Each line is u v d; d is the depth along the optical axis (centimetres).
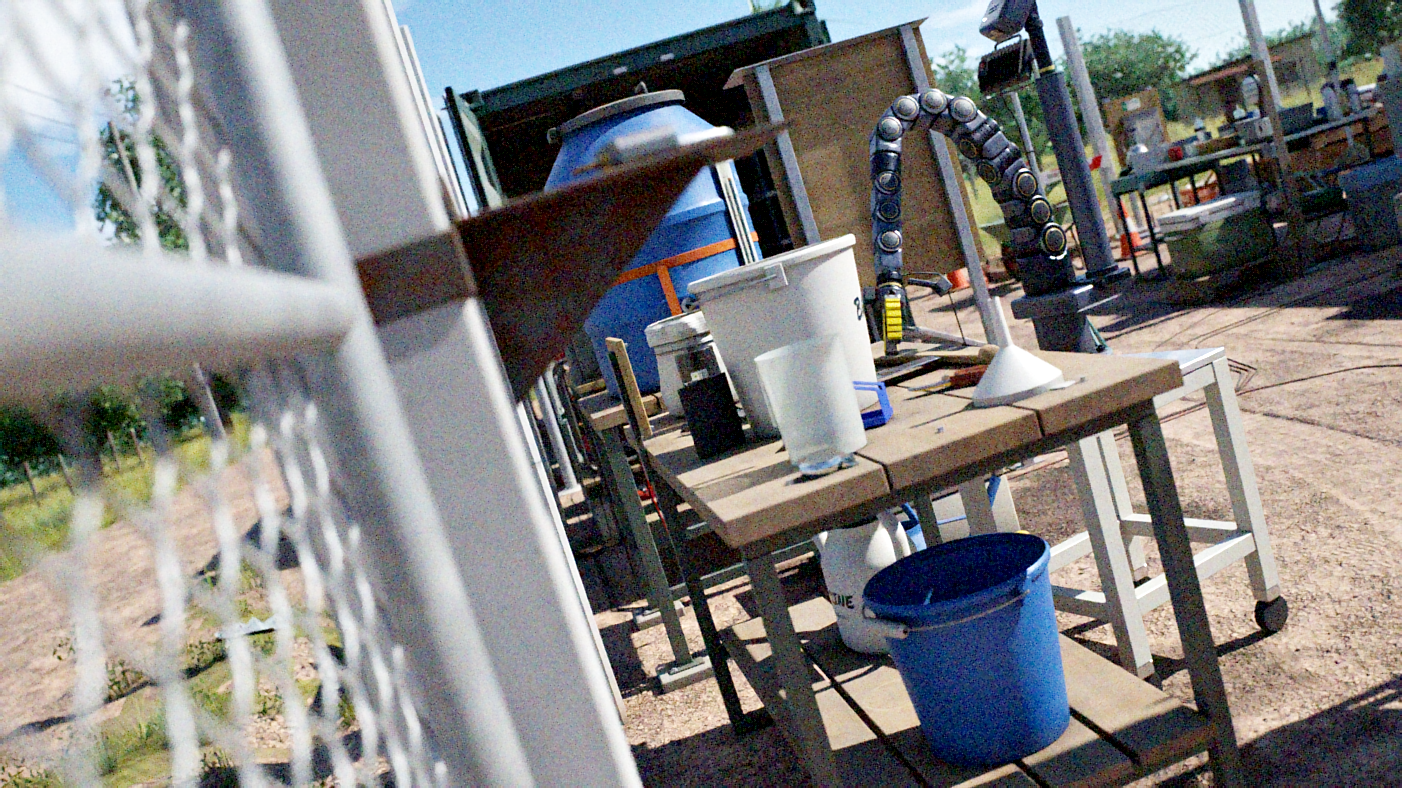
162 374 31.7
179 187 3984.5
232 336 35.2
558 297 82.8
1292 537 262.1
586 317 83.2
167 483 35.4
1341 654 202.1
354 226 73.1
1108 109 1088.7
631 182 83.0
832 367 148.0
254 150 61.0
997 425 140.0
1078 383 148.2
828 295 173.8
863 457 146.8
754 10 4951.2
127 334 25.0
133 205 42.4
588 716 78.0
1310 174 674.5
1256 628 223.7
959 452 139.4
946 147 385.0
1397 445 298.3
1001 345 153.3
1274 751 179.7
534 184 1041.5
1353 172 607.1
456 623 65.0
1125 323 622.5
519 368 82.7
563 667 77.5
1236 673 208.8
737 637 247.5
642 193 83.2
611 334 306.4
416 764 59.9
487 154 751.7
